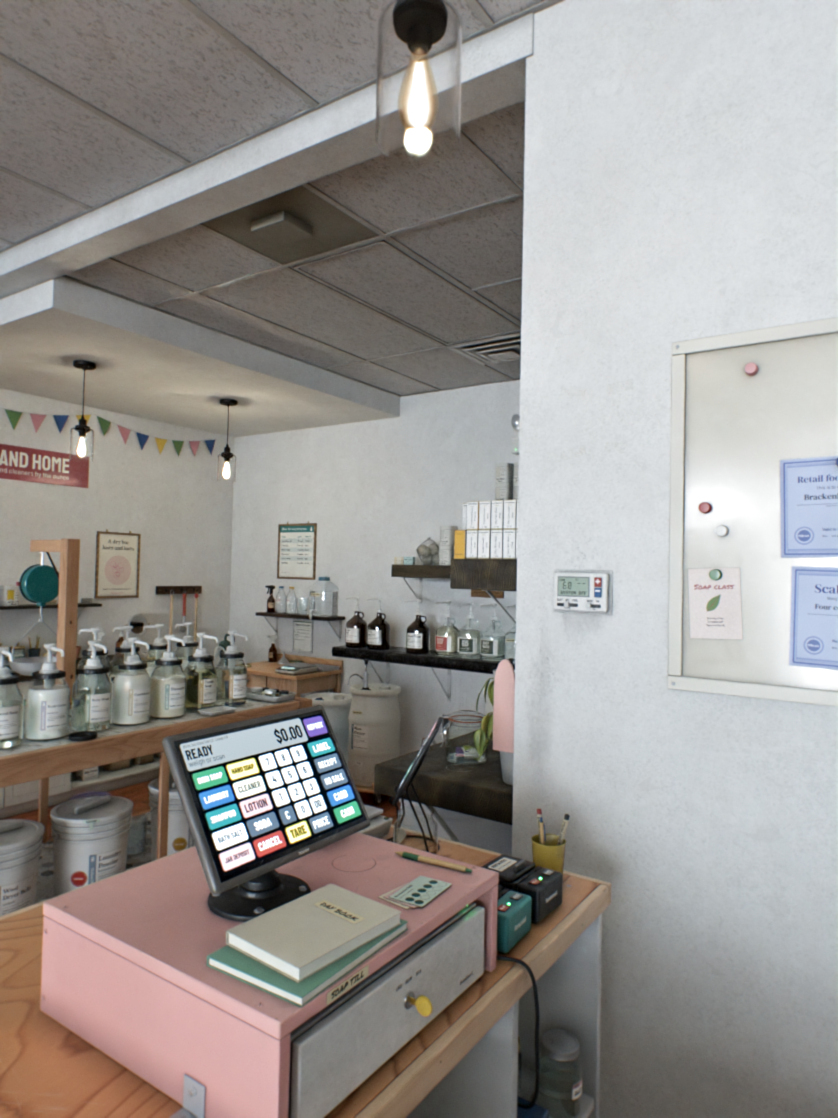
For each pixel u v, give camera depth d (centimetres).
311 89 219.2
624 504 169.3
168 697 324.5
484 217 279.9
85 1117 82.3
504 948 118.7
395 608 565.7
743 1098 150.9
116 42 201.5
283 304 377.2
